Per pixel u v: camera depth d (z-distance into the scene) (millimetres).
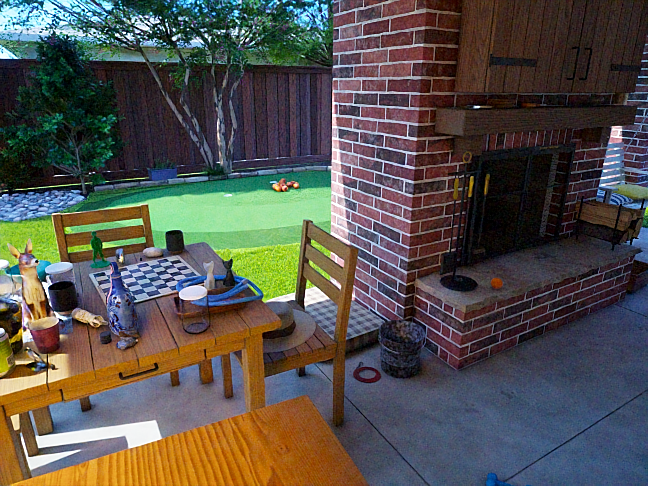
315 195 5694
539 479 1755
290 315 1924
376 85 2521
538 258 2891
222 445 641
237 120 7974
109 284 1698
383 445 1922
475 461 1841
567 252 3002
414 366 2360
